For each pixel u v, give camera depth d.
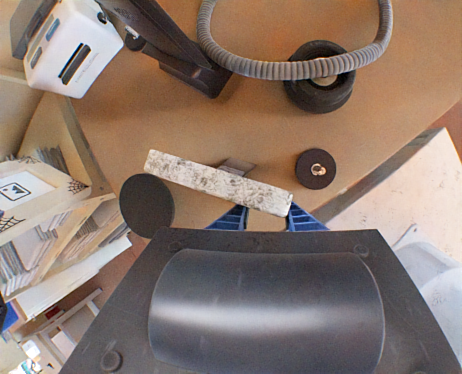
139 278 0.061
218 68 0.169
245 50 0.194
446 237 0.174
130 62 0.225
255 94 0.201
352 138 0.186
